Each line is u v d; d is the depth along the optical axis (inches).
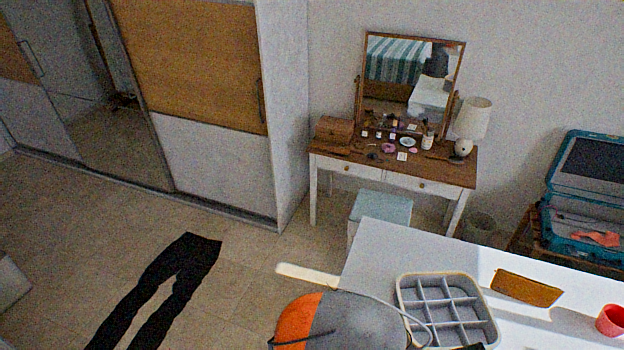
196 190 110.16
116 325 82.76
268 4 66.41
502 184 93.65
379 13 78.99
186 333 81.63
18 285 86.90
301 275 93.87
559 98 75.91
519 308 55.70
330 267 95.83
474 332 52.51
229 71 77.08
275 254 99.34
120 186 122.64
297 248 100.99
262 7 64.65
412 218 110.08
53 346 79.41
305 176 113.52
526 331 52.79
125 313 84.78
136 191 120.56
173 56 80.41
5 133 132.17
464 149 82.77
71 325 83.25
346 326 21.21
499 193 95.65
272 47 71.91
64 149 125.49
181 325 83.14
